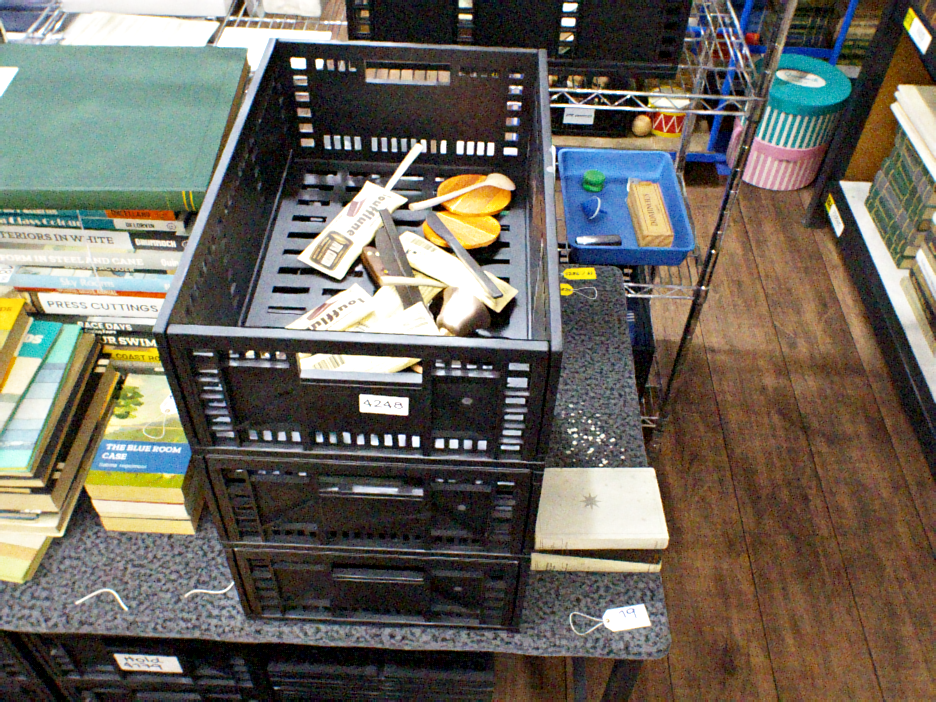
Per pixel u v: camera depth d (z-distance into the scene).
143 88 1.166
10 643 1.344
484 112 1.187
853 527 2.175
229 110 1.135
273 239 1.128
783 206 3.079
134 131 1.096
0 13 2.221
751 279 2.806
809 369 2.541
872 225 2.693
